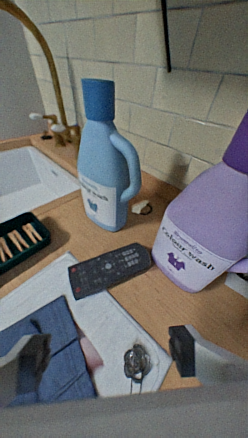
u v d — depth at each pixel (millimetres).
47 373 198
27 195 838
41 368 77
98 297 268
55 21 460
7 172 774
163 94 348
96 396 187
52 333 226
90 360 211
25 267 298
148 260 300
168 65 305
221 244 180
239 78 254
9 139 735
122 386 196
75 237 357
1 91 633
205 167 362
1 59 588
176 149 391
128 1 308
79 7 386
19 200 804
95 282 261
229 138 303
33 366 72
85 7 375
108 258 296
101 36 383
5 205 770
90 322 242
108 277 270
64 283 281
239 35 232
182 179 421
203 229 188
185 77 304
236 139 137
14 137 747
